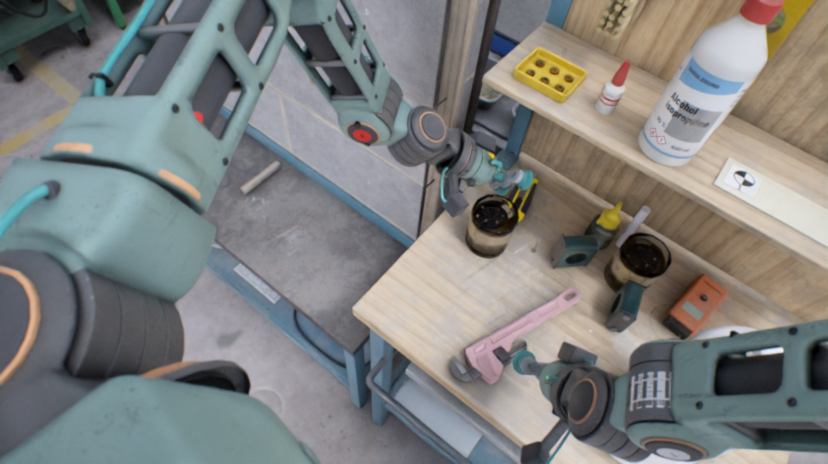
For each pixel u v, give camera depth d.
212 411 0.207
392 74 0.823
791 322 0.881
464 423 1.285
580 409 0.460
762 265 0.844
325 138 1.110
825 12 0.569
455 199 0.682
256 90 0.374
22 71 2.301
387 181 1.061
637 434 0.391
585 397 0.461
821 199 0.630
